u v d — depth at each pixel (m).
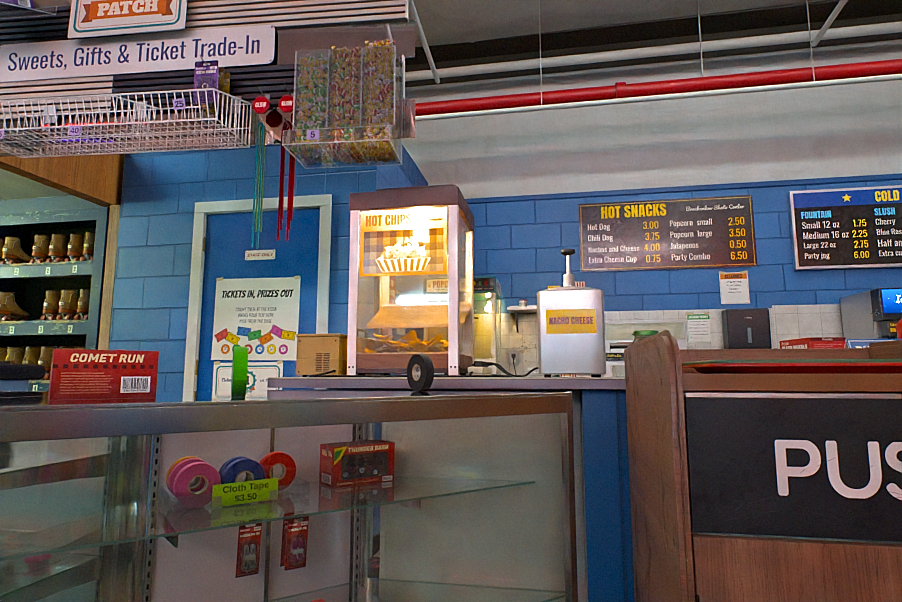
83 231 4.193
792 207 4.210
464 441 1.736
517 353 4.443
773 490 0.818
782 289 4.189
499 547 1.675
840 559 0.787
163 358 3.489
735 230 4.294
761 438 0.829
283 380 1.712
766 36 4.473
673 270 4.353
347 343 1.926
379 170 3.448
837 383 0.817
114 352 1.032
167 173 3.664
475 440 1.730
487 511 1.695
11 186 4.069
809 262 4.137
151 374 1.064
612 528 1.520
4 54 2.138
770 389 0.833
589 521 1.533
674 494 0.845
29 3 2.039
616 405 1.560
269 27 2.029
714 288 4.279
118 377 1.031
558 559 1.640
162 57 2.061
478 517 1.698
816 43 4.340
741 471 0.829
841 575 0.785
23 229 4.217
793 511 0.810
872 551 0.782
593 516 1.533
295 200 3.445
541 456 1.687
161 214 3.631
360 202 1.983
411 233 1.940
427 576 1.703
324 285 3.335
